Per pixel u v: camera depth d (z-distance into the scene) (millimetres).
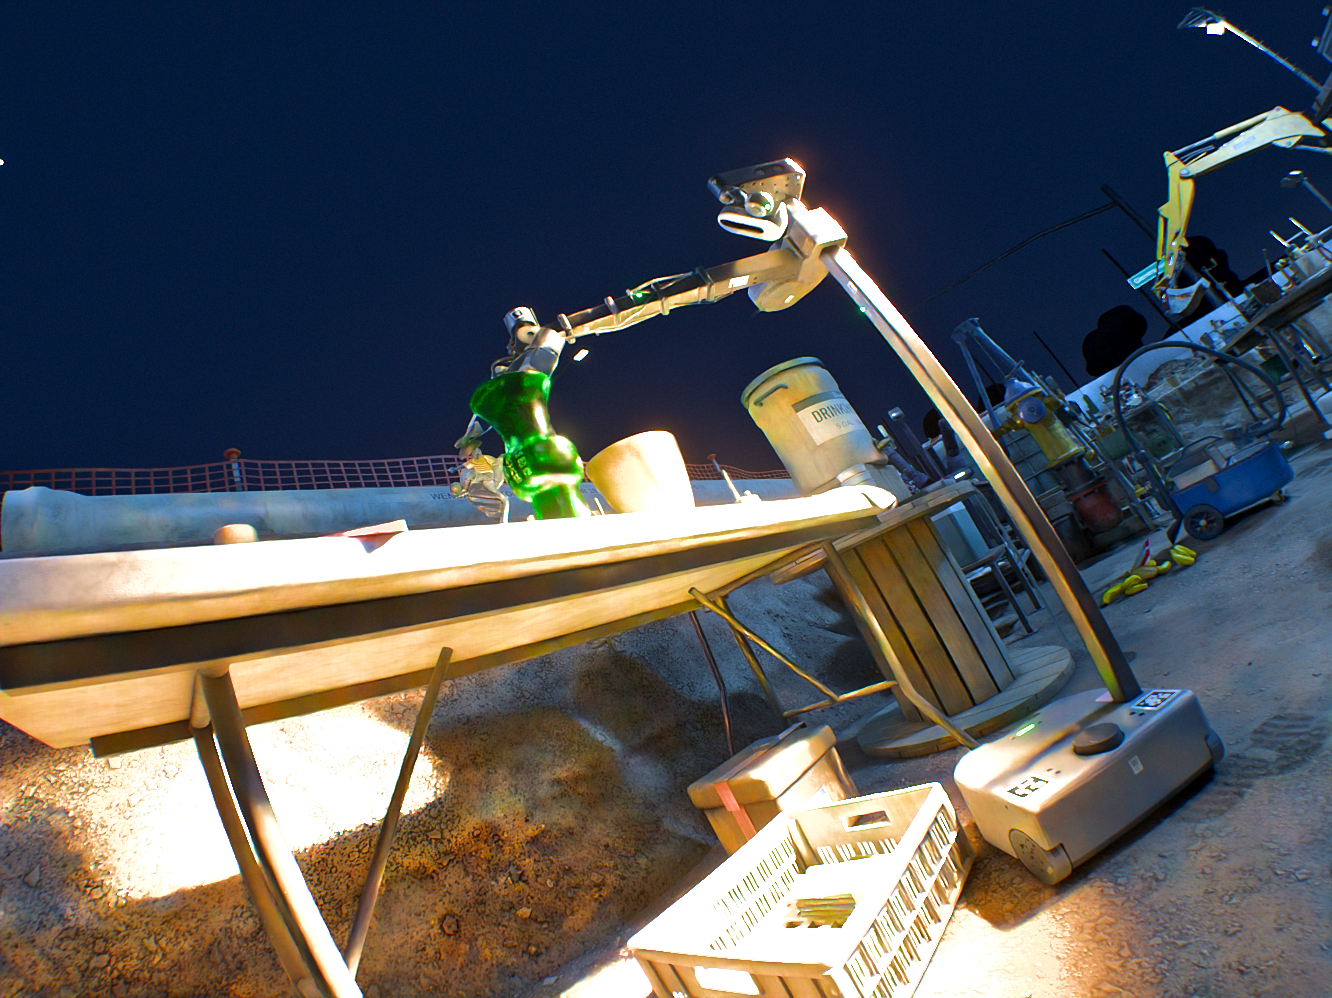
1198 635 1044
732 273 1015
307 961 278
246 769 332
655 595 1063
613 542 564
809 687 2219
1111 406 9131
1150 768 567
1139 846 524
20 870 567
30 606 209
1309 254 2144
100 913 587
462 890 959
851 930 469
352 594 380
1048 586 2776
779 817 913
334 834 955
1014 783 647
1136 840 539
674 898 1019
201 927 668
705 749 1706
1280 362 3051
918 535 1567
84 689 333
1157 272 6847
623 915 980
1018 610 2026
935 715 1061
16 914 502
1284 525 1329
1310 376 2415
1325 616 724
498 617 675
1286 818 399
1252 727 602
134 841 738
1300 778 439
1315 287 2146
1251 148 4986
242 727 350
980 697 1390
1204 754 564
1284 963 249
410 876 949
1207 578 1369
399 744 1238
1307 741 487
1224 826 457
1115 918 427
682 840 1251
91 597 236
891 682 1120
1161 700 627
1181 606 1294
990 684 1398
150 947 587
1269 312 2243
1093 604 743
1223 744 614
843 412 1742
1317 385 3877
